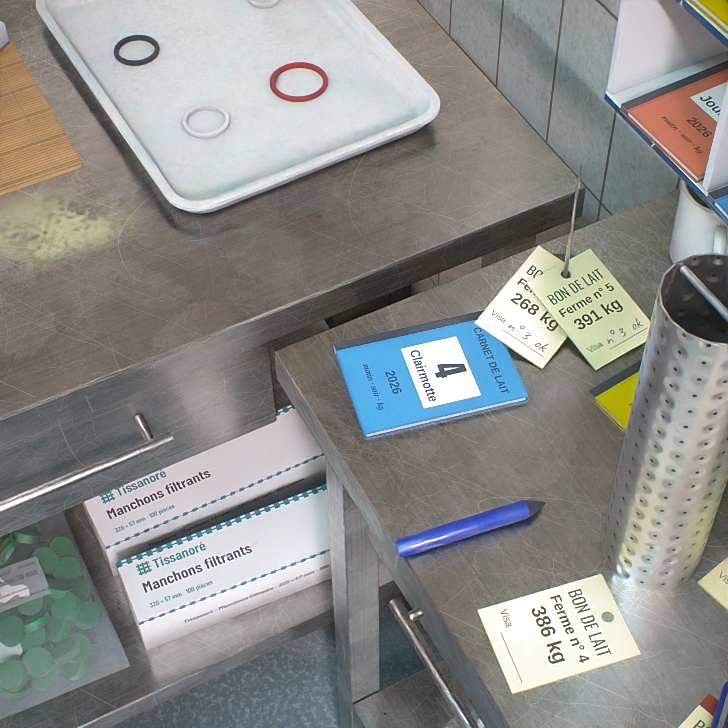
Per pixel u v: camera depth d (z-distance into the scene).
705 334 0.971
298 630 1.784
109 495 1.812
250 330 1.263
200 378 1.355
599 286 1.275
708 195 1.127
